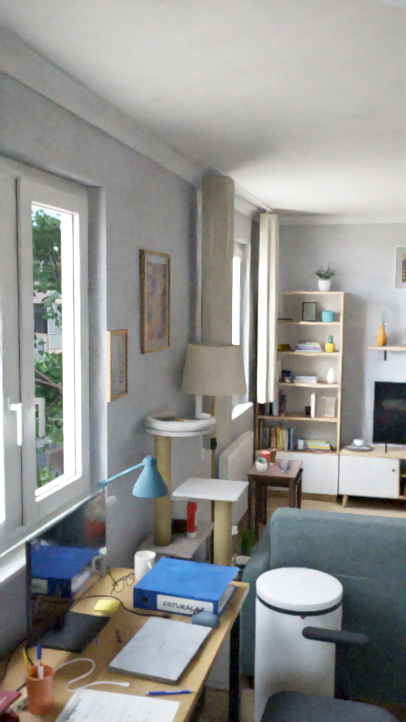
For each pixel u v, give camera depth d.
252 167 3.881
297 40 1.956
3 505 2.216
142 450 3.306
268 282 5.721
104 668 1.991
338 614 2.620
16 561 2.194
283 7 1.734
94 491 2.910
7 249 2.181
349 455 5.790
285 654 2.571
